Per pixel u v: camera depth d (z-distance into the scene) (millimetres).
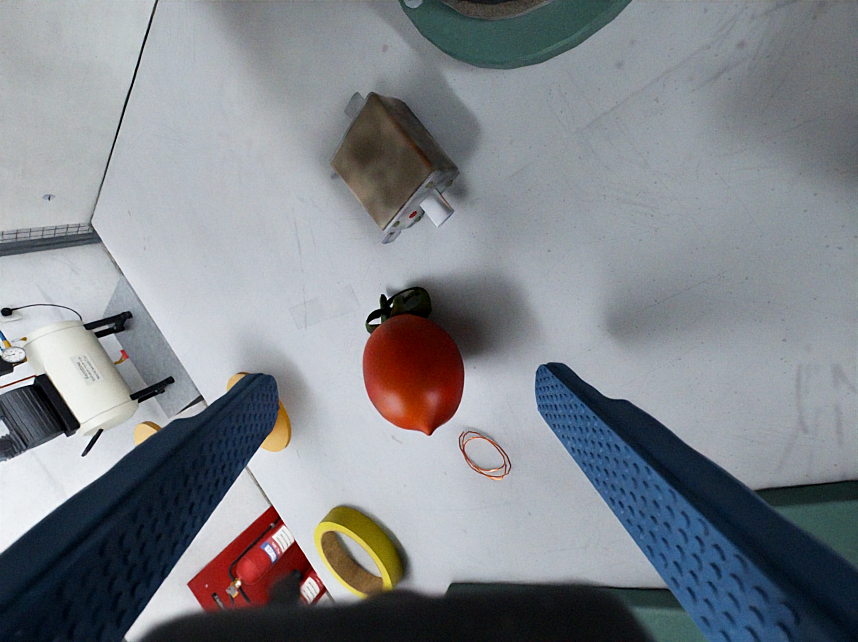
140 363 2028
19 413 1481
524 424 224
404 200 179
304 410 334
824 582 56
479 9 147
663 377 176
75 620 63
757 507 73
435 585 326
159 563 84
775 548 62
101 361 1701
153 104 293
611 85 149
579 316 186
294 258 273
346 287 257
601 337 184
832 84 121
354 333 269
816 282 139
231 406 122
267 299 306
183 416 2191
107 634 69
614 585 231
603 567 231
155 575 81
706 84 135
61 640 60
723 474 82
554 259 182
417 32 178
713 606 69
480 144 181
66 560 64
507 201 184
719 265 151
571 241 176
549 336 197
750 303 150
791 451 161
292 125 233
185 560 1932
